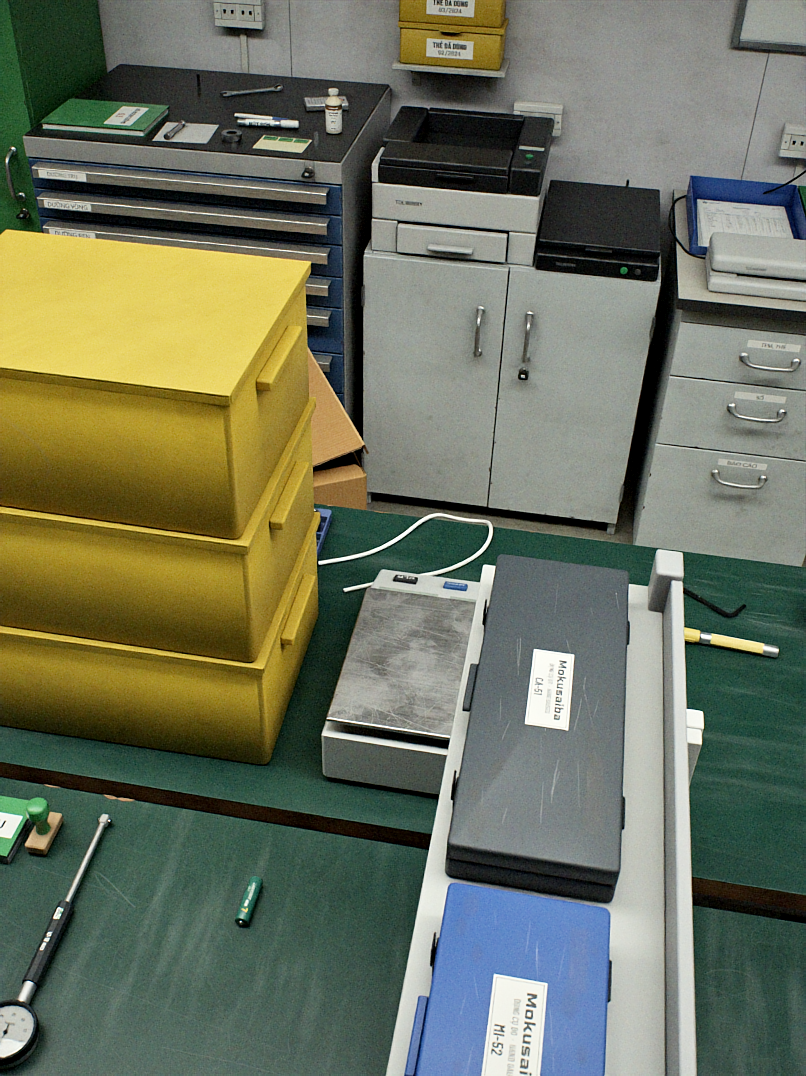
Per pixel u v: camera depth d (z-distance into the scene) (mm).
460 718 760
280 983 1025
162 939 1057
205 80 2700
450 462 2779
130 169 2375
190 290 1063
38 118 2499
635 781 720
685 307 2279
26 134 2372
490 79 2670
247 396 979
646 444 2758
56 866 1117
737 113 2618
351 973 1035
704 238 2490
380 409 2717
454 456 2765
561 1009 559
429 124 2603
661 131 2676
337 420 2198
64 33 2565
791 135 2591
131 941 1054
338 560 1500
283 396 1102
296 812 1180
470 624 1269
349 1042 982
